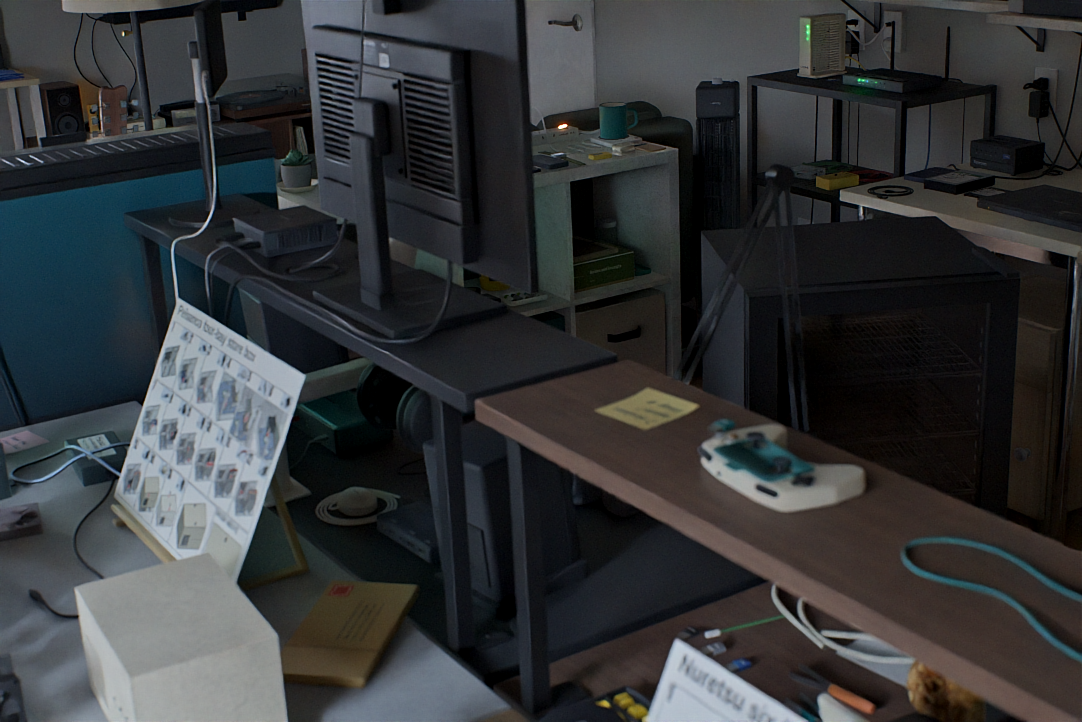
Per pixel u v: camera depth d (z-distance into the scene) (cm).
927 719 158.4
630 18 548.7
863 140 463.9
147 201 256.1
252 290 209.2
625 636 181.4
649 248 459.1
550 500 189.1
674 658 120.0
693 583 193.2
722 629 181.4
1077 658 107.3
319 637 177.6
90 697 170.1
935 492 134.5
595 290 444.3
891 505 132.4
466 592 177.3
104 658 160.0
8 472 232.7
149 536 204.8
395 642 178.5
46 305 251.2
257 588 193.0
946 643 110.2
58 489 225.7
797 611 185.2
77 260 252.1
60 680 173.9
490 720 162.0
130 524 208.4
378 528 211.0
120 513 211.8
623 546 204.0
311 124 734.2
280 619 185.1
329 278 207.7
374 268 187.8
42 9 653.5
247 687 155.7
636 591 191.9
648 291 461.9
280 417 185.3
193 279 264.0
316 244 223.0
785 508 131.7
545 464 187.1
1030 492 362.0
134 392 263.3
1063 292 373.3
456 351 176.7
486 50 166.4
